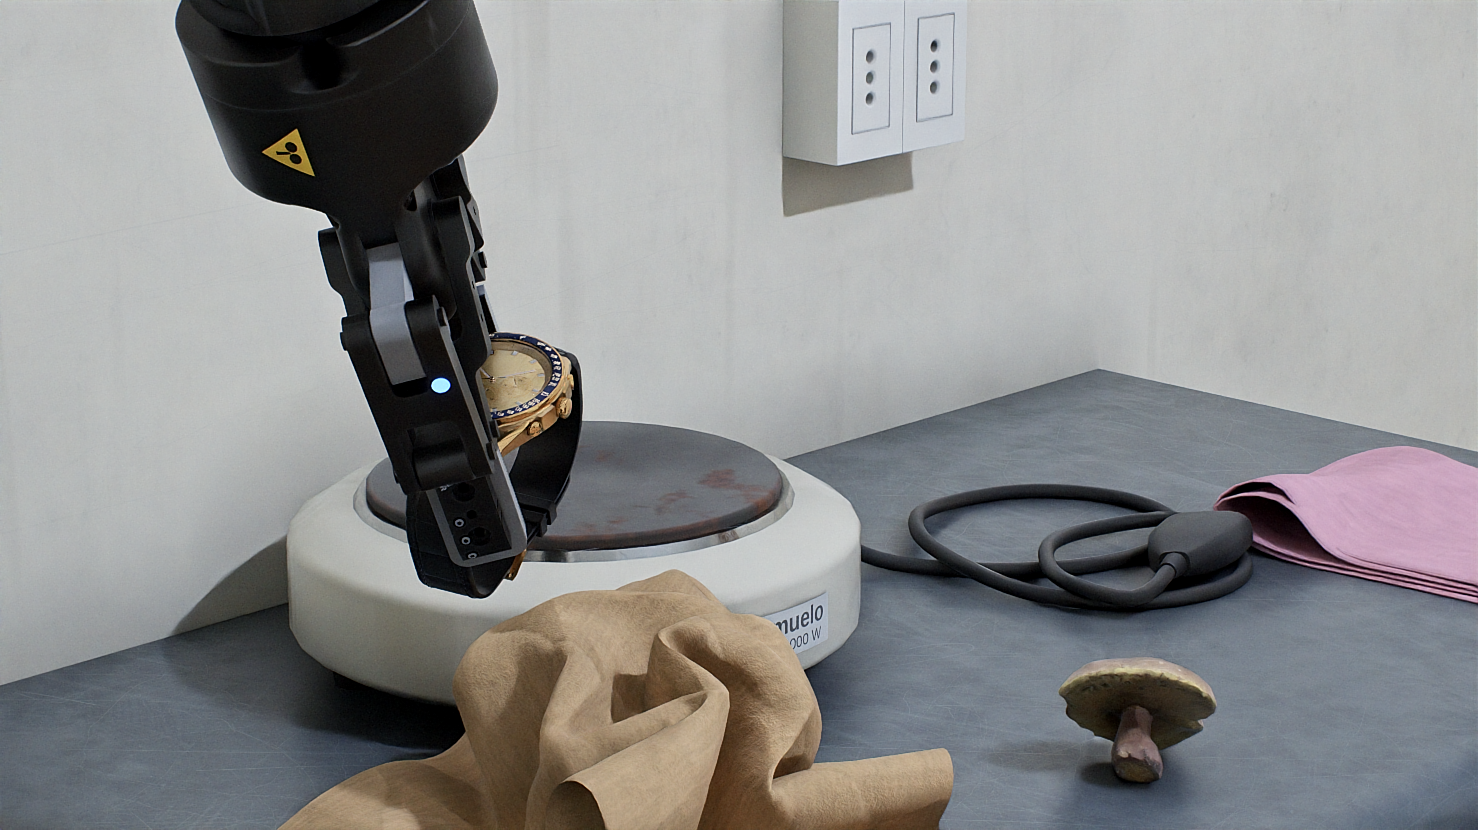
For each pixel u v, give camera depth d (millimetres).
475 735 1021
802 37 1422
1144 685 1081
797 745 1004
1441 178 1856
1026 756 1118
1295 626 1253
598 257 1373
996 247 1569
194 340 1224
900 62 1440
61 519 1195
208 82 808
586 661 998
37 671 1200
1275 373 1768
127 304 1199
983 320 1572
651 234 1393
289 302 1254
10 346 1164
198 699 1173
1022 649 1227
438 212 845
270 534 1269
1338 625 1254
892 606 1276
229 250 1228
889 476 1455
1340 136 1771
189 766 1109
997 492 1414
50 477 1188
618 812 927
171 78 1194
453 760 1083
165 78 1192
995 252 1569
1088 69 1596
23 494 1180
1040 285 1600
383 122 804
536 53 1325
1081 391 1602
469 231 852
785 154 1443
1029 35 1557
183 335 1220
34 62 1149
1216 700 1173
